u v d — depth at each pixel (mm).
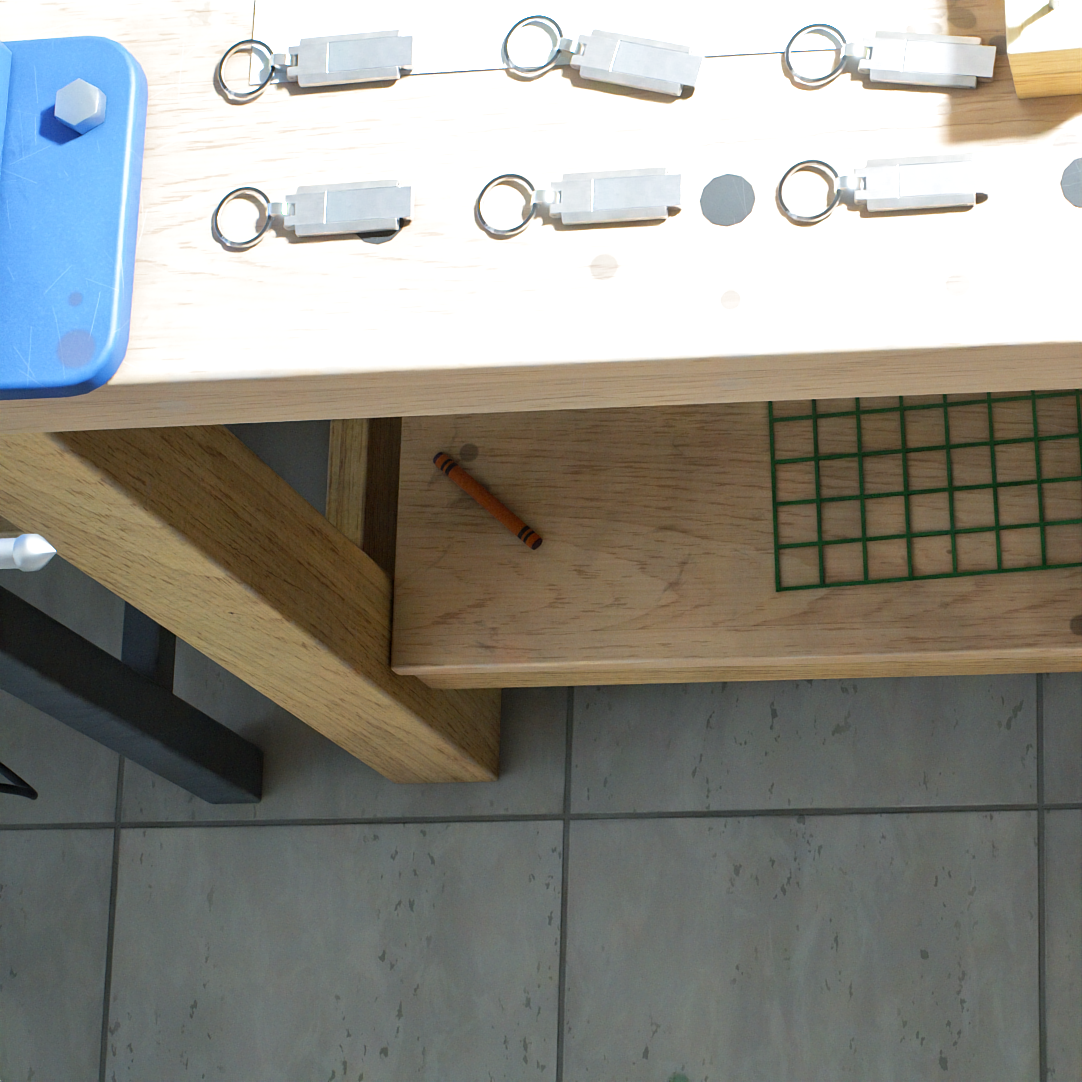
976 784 1842
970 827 1836
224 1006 1873
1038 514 1624
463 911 1867
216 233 1007
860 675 1696
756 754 1867
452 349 983
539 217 991
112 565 1389
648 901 1853
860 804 1849
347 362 988
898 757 1854
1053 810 1832
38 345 989
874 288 968
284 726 1915
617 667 1646
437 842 1881
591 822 1870
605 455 1668
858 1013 1817
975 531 1625
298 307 995
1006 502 1628
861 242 973
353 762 1902
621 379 992
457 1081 1840
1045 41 943
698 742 1874
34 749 1935
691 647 1632
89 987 1889
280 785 1905
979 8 988
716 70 996
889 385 997
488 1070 1839
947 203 968
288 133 1012
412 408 1022
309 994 1868
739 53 995
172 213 1011
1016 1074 1794
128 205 1001
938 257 968
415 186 1000
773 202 981
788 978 1828
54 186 1004
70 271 995
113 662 1663
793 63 992
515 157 998
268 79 1014
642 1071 1826
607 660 1637
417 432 1687
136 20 1032
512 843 1874
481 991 1853
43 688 1589
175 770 1801
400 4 1018
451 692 1782
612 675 1699
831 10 995
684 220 984
